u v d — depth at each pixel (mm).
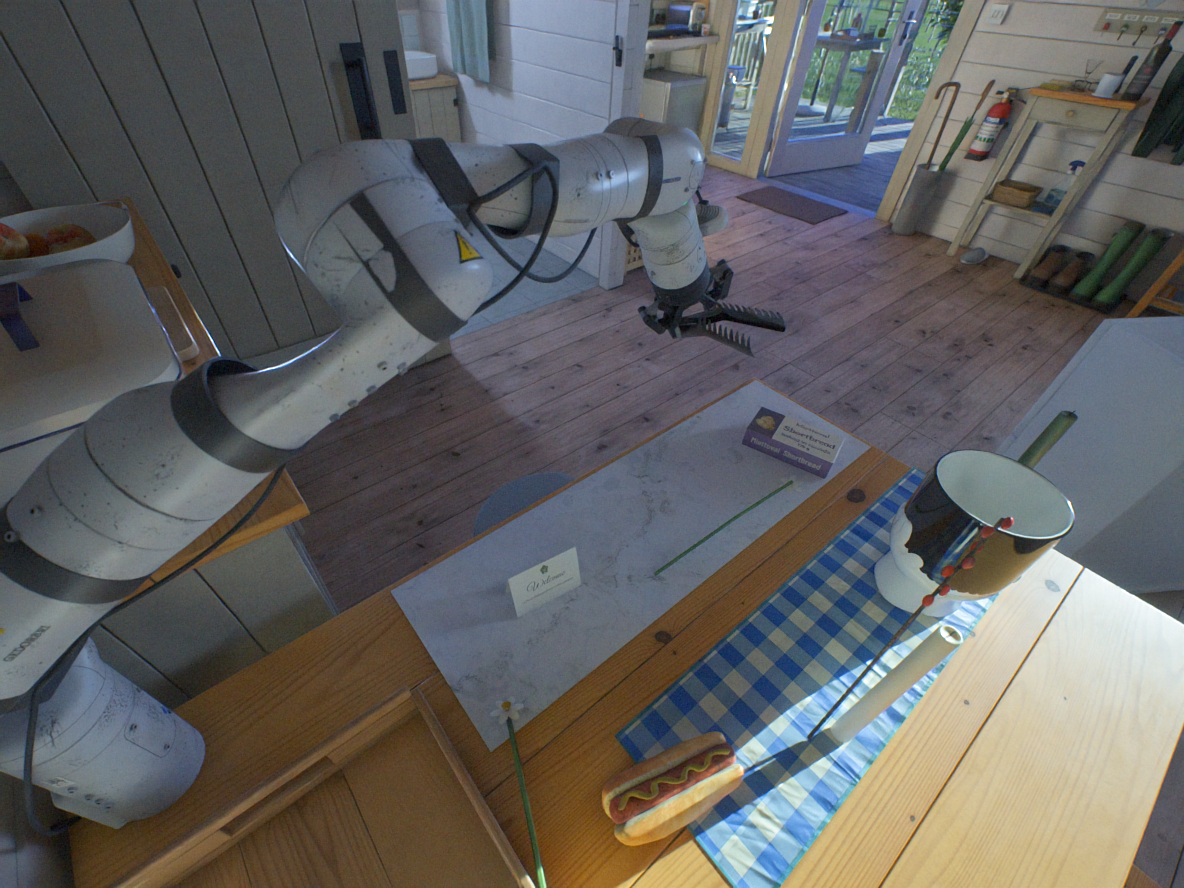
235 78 1460
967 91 3174
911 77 8455
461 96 3357
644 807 513
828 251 3408
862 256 3362
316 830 523
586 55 2443
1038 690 645
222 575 645
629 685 640
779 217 3823
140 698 494
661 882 506
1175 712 630
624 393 2289
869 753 590
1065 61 2818
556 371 2392
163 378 513
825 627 699
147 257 1117
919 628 701
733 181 4393
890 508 851
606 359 2468
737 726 608
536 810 546
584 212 409
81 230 1034
